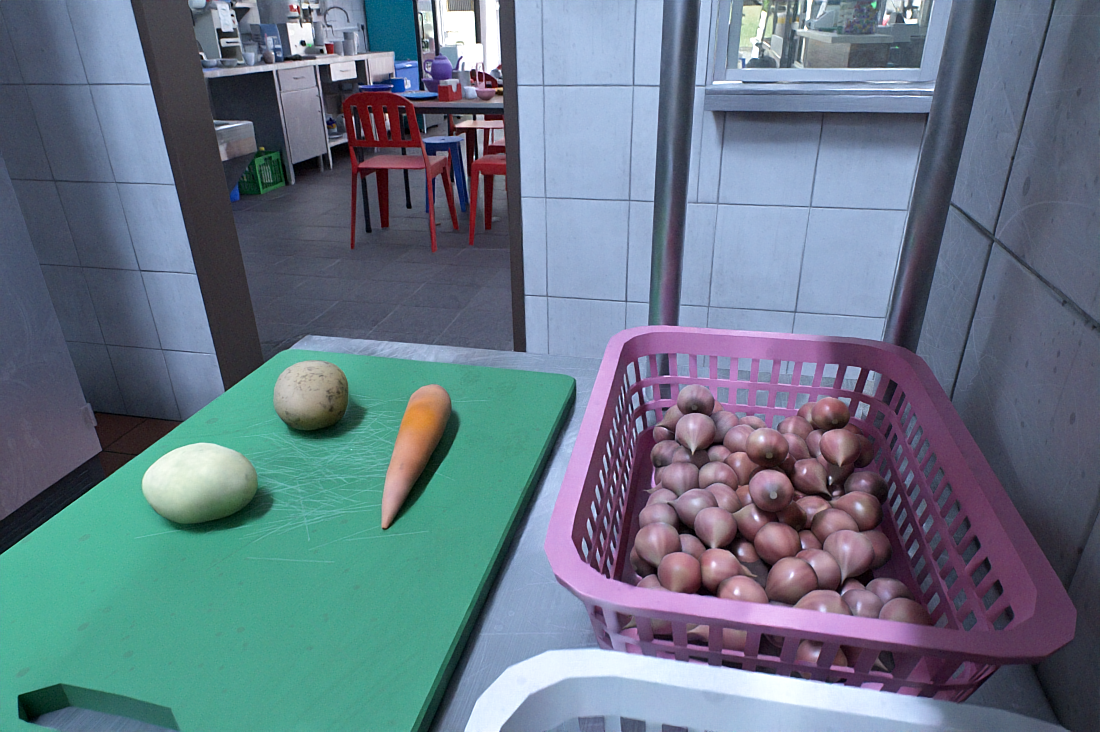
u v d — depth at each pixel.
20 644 0.363
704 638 0.347
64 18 1.802
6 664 0.352
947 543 0.374
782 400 0.615
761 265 1.685
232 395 0.604
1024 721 0.238
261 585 0.399
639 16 1.516
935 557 0.384
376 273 3.637
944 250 0.570
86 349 2.264
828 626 0.276
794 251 1.654
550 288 1.827
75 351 2.278
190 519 0.434
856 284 1.656
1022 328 0.419
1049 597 0.288
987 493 0.351
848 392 0.521
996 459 0.439
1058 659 0.349
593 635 0.384
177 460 0.438
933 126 0.475
